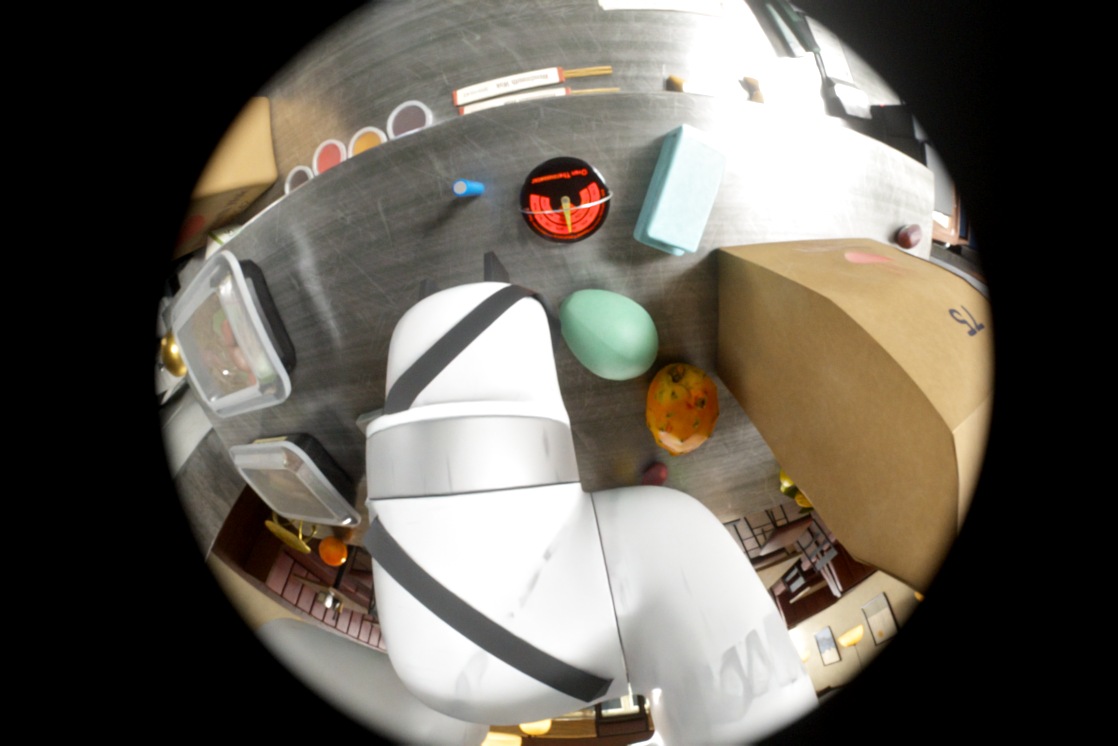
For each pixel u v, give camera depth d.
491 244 0.213
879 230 0.205
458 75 0.279
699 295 0.242
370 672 0.094
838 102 0.271
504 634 0.053
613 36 0.260
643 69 0.289
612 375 0.212
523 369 0.099
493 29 0.244
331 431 0.298
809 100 0.286
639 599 0.057
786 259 0.175
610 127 0.174
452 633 0.053
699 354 0.271
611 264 0.226
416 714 0.082
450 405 0.078
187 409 0.413
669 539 0.068
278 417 0.285
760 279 0.173
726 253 0.208
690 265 0.229
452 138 0.170
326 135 0.286
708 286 0.238
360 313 0.230
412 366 0.085
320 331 0.234
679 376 0.234
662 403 0.240
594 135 0.177
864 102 0.243
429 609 0.055
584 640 0.053
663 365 0.275
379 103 0.280
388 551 0.061
